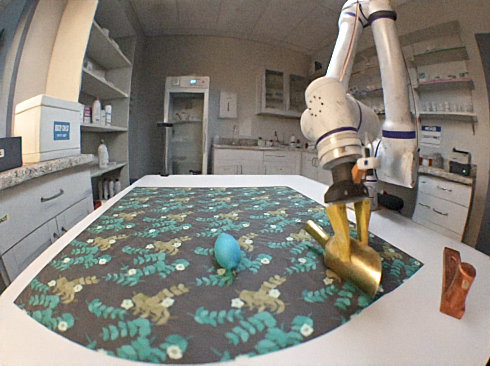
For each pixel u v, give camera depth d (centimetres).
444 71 81.2
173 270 34.4
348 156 31.5
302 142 345.2
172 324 21.6
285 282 32.6
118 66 143.3
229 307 26.4
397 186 160.0
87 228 43.3
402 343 13.0
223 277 34.0
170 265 35.8
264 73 277.1
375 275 23.0
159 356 15.9
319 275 33.7
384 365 11.4
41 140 39.0
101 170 111.1
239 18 227.2
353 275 27.0
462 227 51.7
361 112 35.7
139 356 14.9
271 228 56.7
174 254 40.0
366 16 49.0
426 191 87.5
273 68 279.1
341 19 54.4
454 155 69.9
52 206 43.6
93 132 135.4
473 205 60.8
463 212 52.4
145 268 33.3
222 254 35.1
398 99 47.8
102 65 130.8
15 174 22.6
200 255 40.9
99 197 146.4
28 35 31.2
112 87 116.4
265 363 16.7
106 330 16.6
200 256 40.5
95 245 36.5
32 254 28.7
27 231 27.8
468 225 64.4
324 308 24.9
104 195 147.6
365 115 36.5
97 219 50.5
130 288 26.7
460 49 45.7
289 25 233.6
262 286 31.7
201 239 48.3
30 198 31.2
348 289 27.3
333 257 32.1
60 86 65.9
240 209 72.7
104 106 135.3
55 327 11.7
